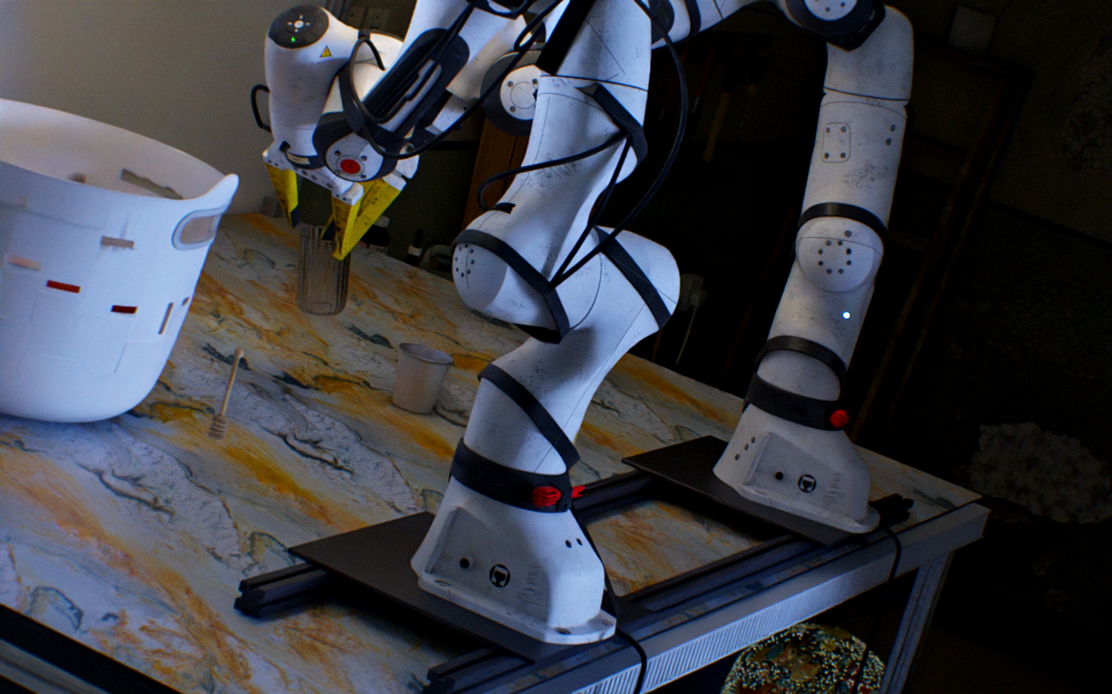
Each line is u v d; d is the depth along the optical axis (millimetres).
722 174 6334
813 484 3514
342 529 3014
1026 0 6607
